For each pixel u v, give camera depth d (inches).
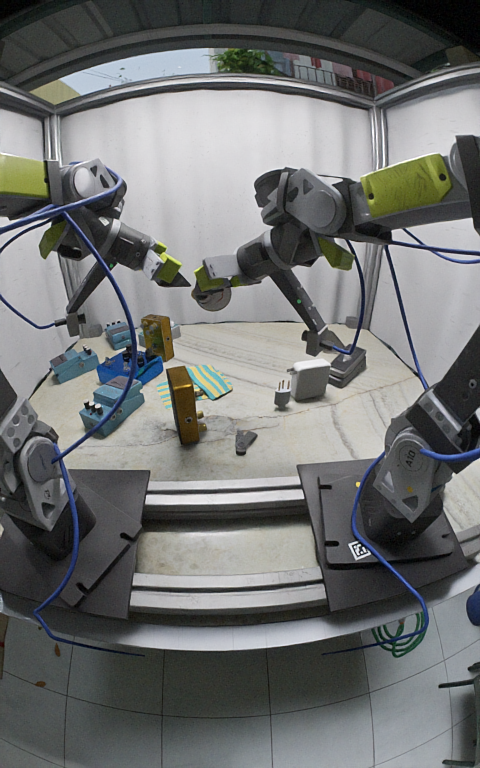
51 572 9.66
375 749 13.77
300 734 19.64
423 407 7.15
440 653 24.03
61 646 30.64
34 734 15.60
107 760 15.18
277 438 18.89
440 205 4.29
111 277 8.46
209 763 16.59
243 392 23.30
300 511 13.98
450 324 18.94
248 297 34.16
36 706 20.43
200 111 17.82
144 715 23.15
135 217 26.76
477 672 17.32
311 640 9.04
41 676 25.37
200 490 14.04
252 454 17.85
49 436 9.21
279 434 19.18
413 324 24.70
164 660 30.91
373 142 17.98
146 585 10.08
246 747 18.83
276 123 18.85
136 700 25.12
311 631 9.38
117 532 11.47
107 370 23.81
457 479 14.50
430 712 15.64
